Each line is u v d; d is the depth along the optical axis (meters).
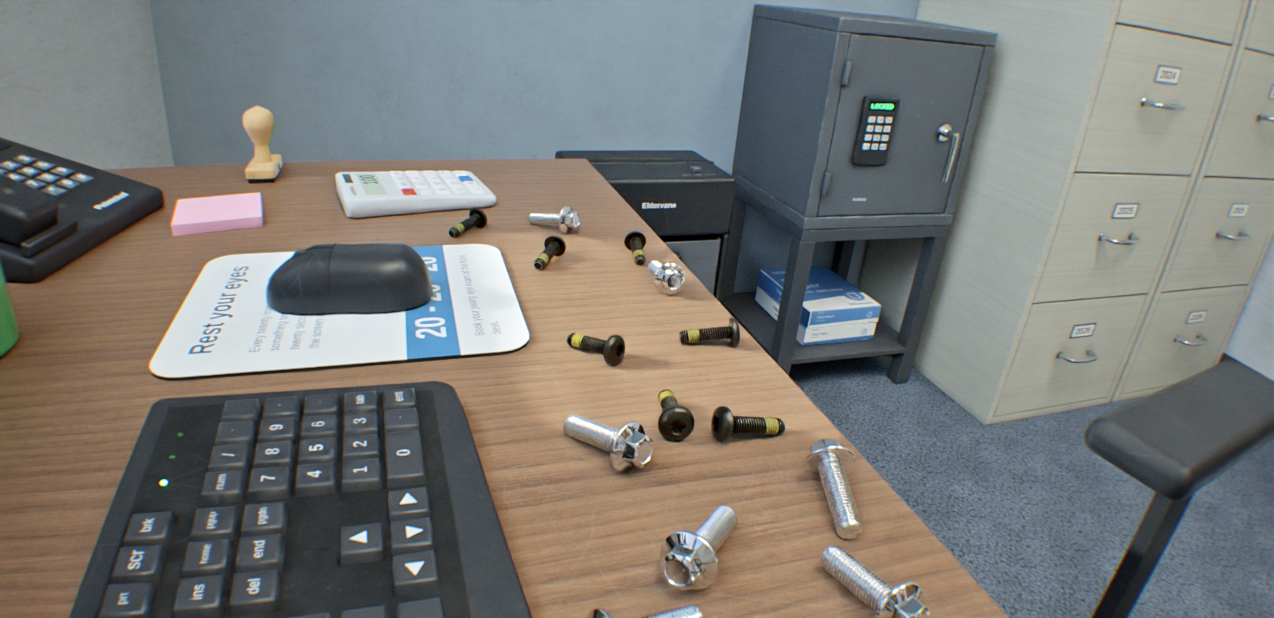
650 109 1.785
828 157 1.531
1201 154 1.566
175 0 1.377
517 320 0.484
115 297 0.478
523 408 0.395
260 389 0.392
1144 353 1.832
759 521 0.325
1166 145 1.516
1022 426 1.749
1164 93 1.447
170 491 0.283
